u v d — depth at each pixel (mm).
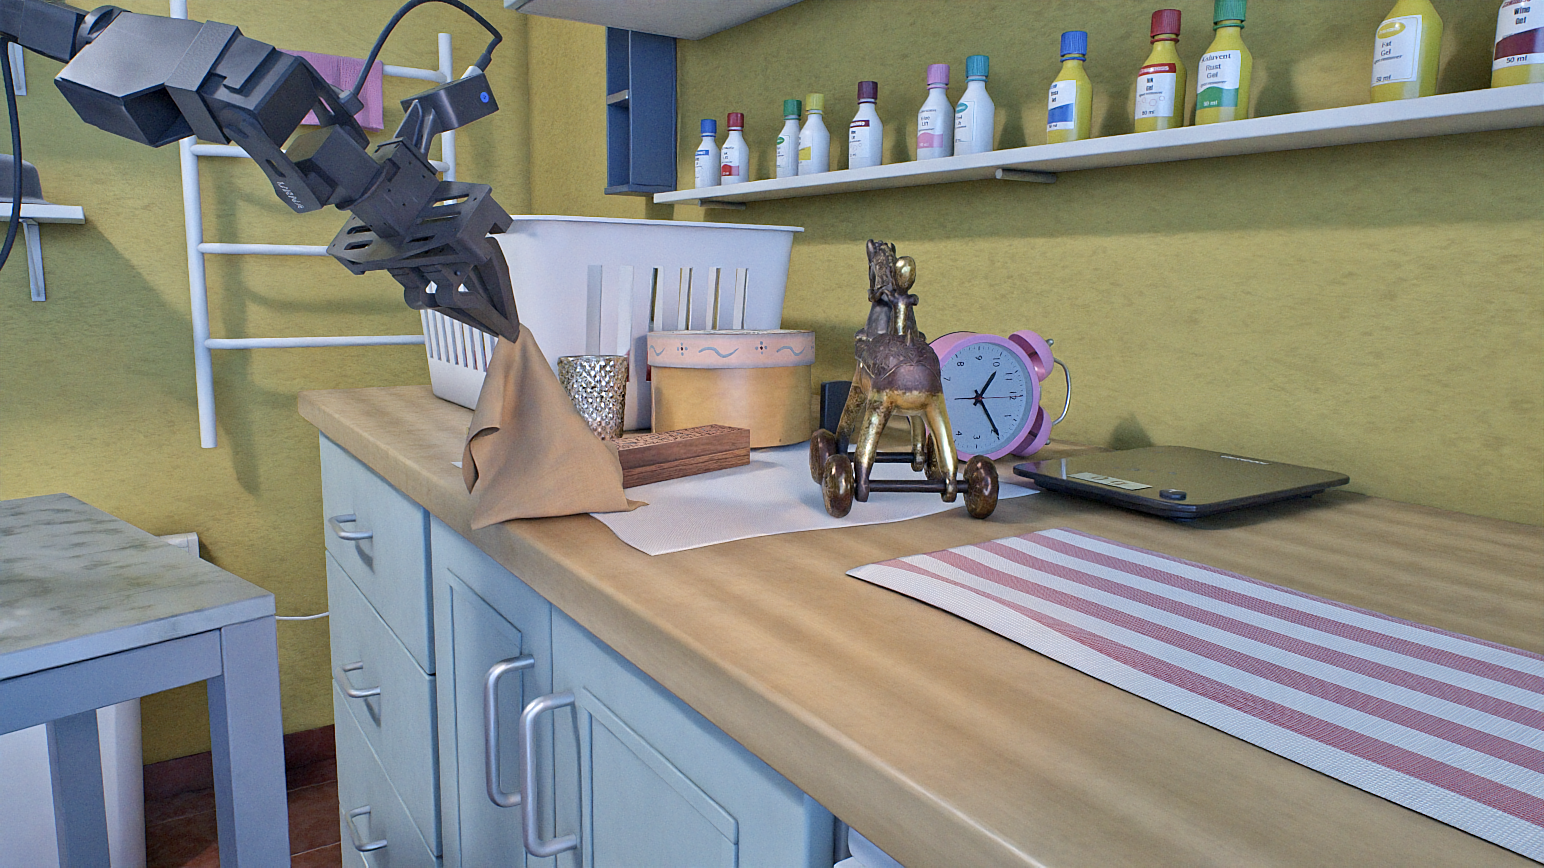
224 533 2052
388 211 619
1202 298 918
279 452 2088
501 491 694
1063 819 316
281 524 2109
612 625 537
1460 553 636
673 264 1058
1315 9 816
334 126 595
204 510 2026
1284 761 357
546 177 2220
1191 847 302
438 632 923
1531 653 455
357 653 1262
